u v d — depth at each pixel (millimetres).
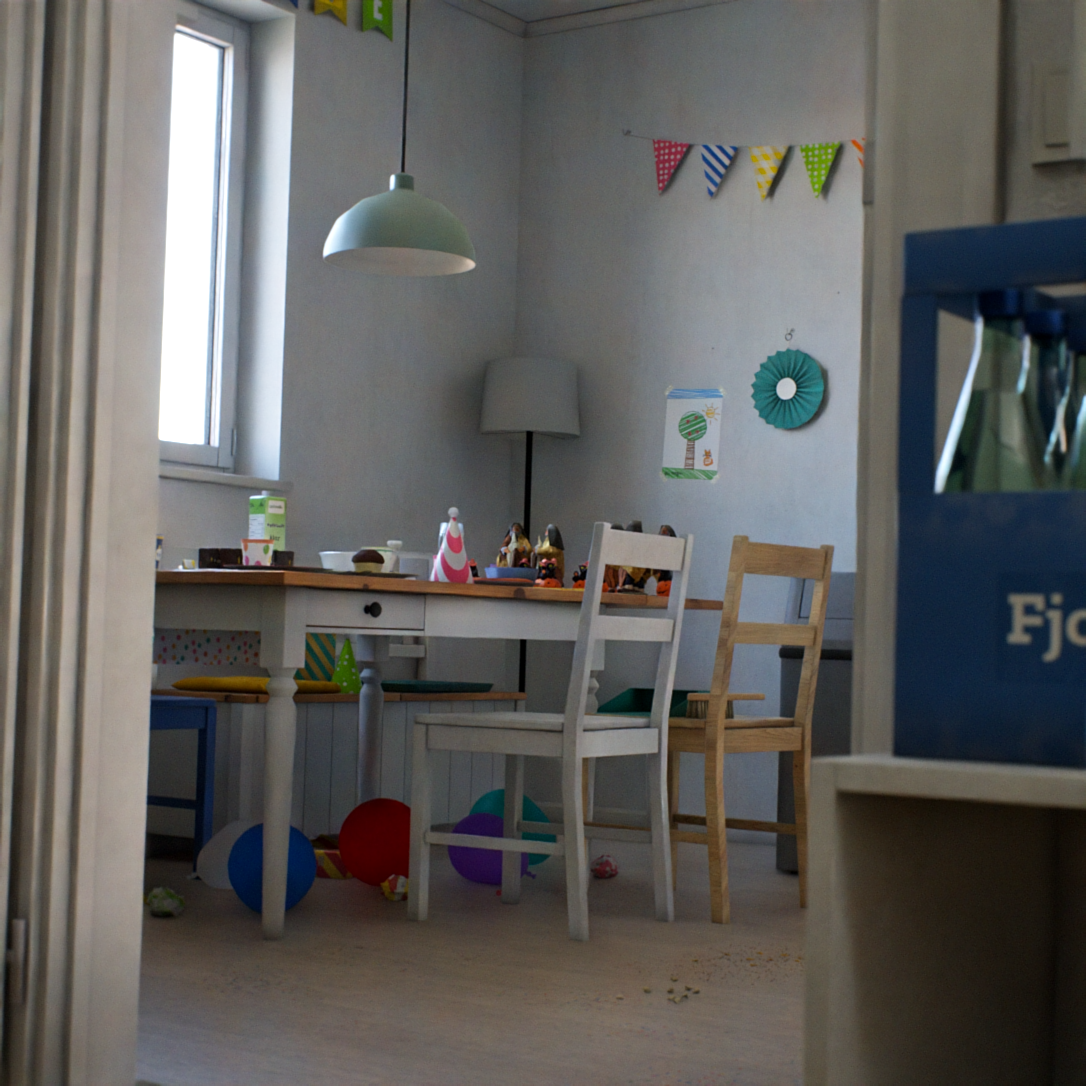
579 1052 3063
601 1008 3436
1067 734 1222
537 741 4284
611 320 6802
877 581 1650
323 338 6184
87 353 2250
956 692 1264
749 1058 3056
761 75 6524
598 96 6883
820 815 1230
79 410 2240
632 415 6733
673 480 6628
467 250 4929
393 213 4847
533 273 6997
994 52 1611
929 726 1273
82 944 2227
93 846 2240
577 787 4232
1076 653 1221
